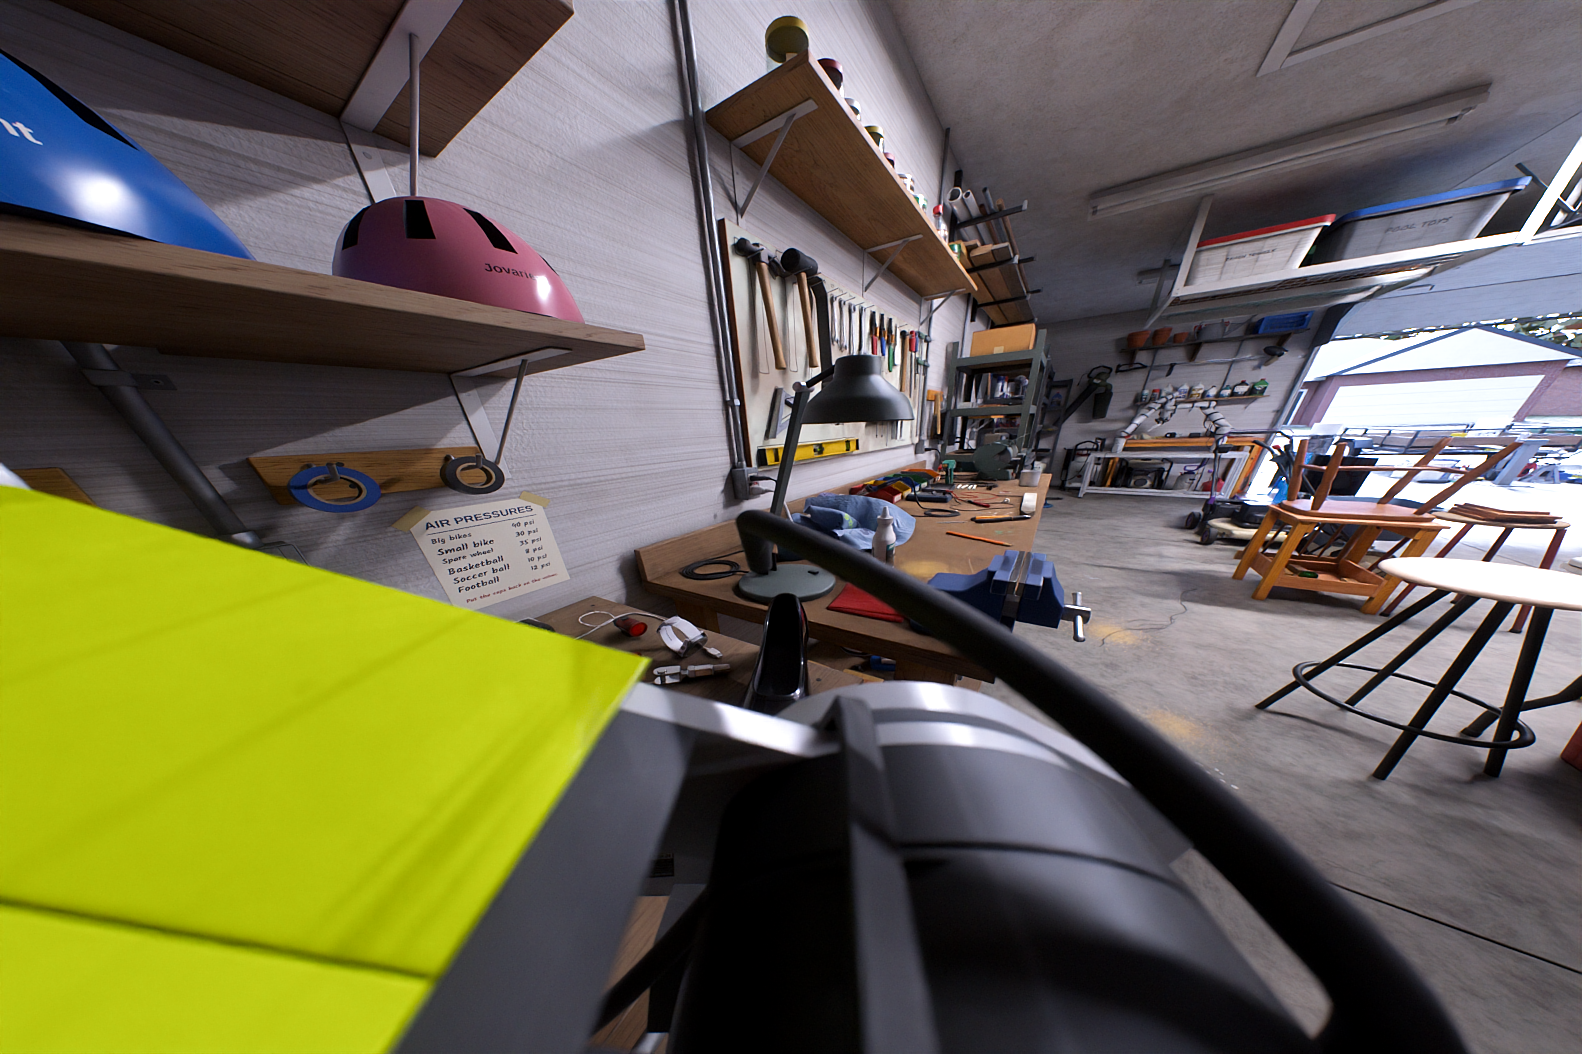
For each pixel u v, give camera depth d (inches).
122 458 13.70
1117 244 111.83
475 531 22.73
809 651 60.86
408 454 19.17
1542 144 75.70
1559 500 150.85
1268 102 62.12
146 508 14.27
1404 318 145.29
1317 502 75.60
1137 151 72.37
